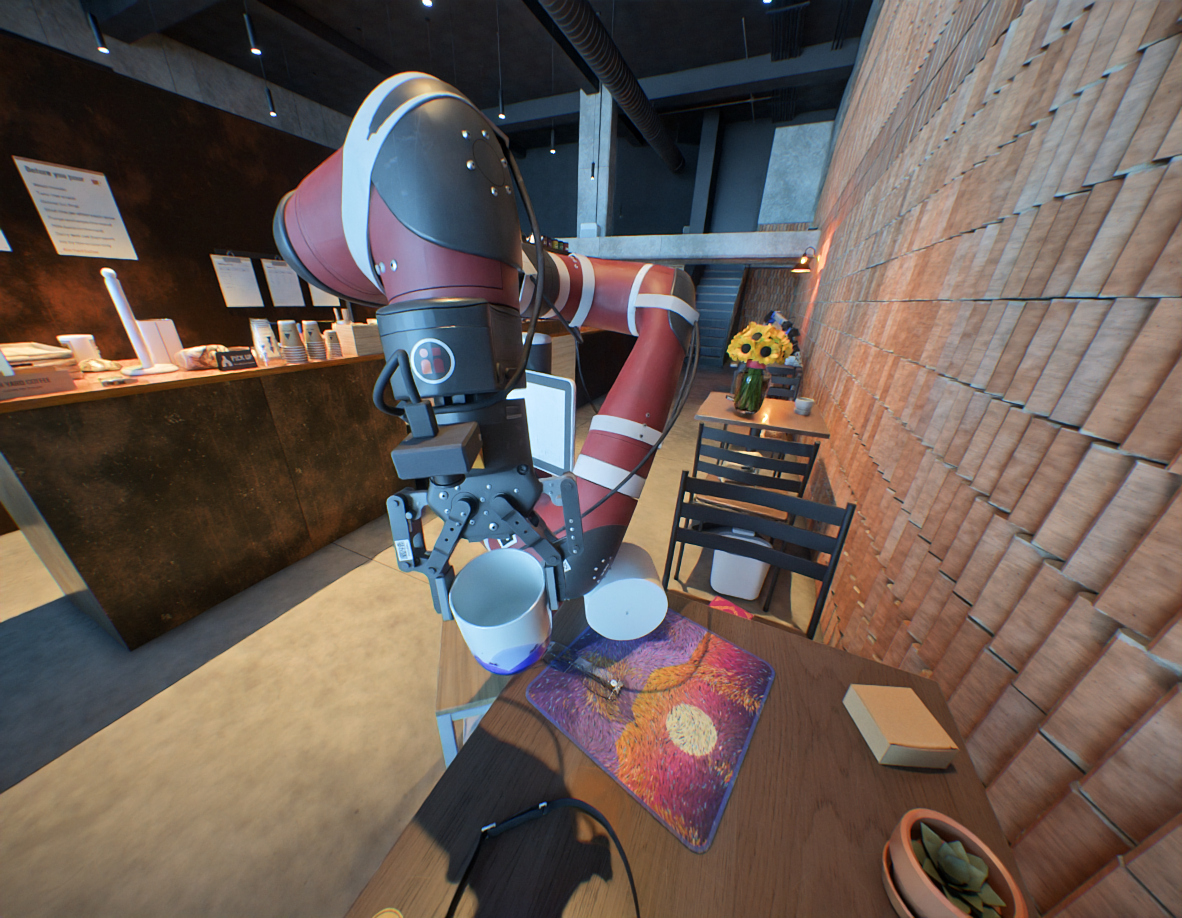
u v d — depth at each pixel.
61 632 1.479
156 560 1.423
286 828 0.965
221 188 2.525
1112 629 0.477
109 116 2.067
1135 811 0.411
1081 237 0.650
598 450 0.519
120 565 1.340
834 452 2.046
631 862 0.387
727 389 5.950
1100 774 0.438
